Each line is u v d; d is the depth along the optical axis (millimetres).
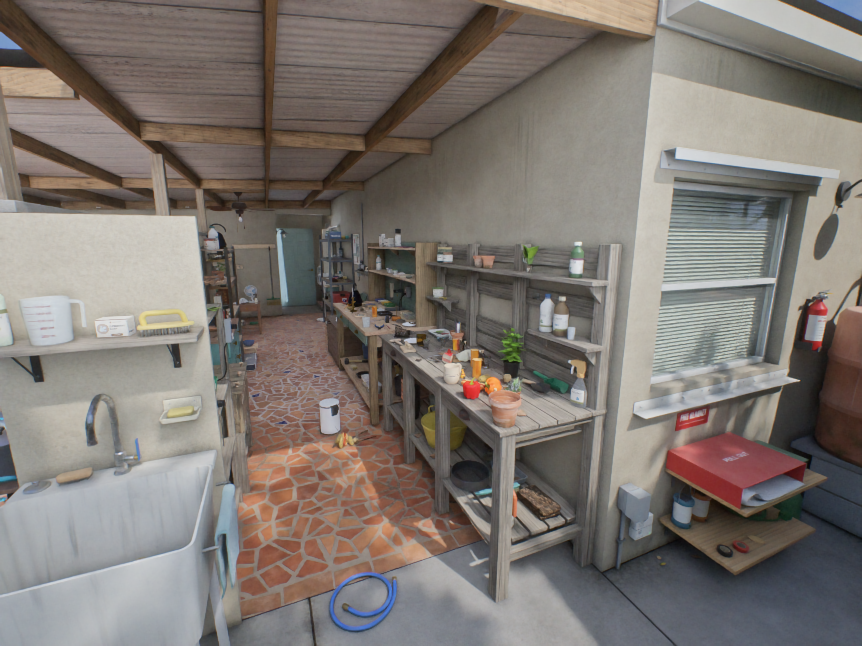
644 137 1566
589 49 1788
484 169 2704
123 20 1479
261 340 6645
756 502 1733
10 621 897
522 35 1712
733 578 1919
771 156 1895
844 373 2187
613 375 1800
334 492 2592
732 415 2170
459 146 3015
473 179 2854
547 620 1709
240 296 8569
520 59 1959
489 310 2782
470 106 2650
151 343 1232
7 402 1250
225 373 2307
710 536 1932
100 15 1444
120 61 1808
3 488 1396
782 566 1989
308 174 5080
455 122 3006
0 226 1170
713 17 1461
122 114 2361
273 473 2806
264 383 4608
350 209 6958
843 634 1638
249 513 2389
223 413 2443
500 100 2467
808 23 1610
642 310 1734
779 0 1673
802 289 2220
